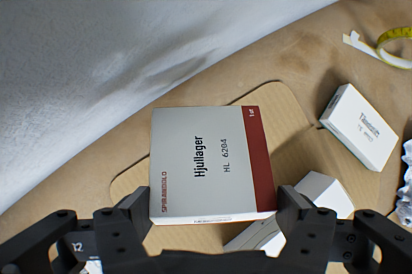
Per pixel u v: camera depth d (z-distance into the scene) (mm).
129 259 50
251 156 137
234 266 57
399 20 252
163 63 160
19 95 80
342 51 252
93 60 98
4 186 167
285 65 252
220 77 251
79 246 82
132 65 132
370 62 254
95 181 253
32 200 252
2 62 57
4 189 174
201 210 122
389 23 252
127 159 253
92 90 128
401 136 261
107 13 73
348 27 251
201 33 145
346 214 204
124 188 252
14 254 52
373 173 260
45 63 75
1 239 254
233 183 130
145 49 122
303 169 256
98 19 73
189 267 57
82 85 114
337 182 202
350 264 76
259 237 221
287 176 256
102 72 115
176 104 251
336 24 250
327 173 257
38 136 132
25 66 68
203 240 257
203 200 125
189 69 216
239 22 162
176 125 144
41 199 252
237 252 65
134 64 132
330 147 256
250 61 250
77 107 136
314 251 51
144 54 127
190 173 131
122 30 90
